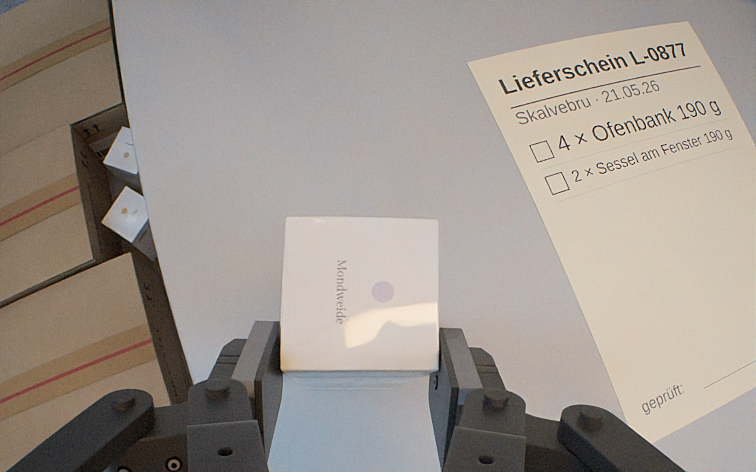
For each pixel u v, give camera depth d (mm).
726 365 318
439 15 295
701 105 323
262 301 275
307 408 278
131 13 263
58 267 728
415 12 293
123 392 113
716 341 317
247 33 276
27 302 731
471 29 298
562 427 126
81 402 745
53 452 95
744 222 324
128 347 759
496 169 298
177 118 269
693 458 313
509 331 296
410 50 292
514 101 301
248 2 276
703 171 320
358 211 285
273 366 148
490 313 295
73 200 732
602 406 304
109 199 894
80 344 747
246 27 276
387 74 289
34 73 729
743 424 320
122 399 111
